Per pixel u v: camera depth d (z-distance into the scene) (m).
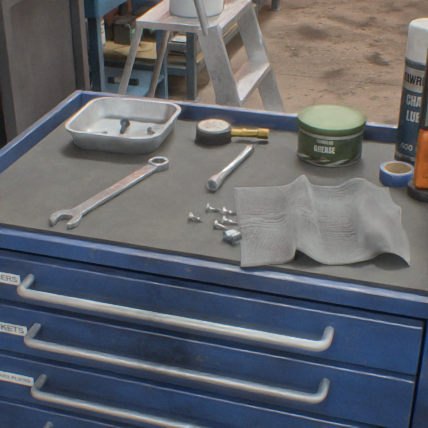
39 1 2.402
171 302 1.069
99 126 1.402
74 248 1.083
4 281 1.137
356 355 1.022
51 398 1.158
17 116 2.273
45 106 2.524
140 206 1.159
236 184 1.217
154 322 1.093
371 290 0.986
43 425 1.250
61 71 2.614
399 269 1.015
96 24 2.932
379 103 3.907
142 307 1.087
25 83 2.371
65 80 2.653
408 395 1.027
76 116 1.356
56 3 2.520
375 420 1.060
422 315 0.975
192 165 1.274
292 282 1.007
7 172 1.254
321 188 1.202
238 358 1.079
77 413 1.230
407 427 1.051
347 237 1.079
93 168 1.266
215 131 1.328
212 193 1.193
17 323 1.168
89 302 1.059
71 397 1.205
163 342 1.104
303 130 1.266
